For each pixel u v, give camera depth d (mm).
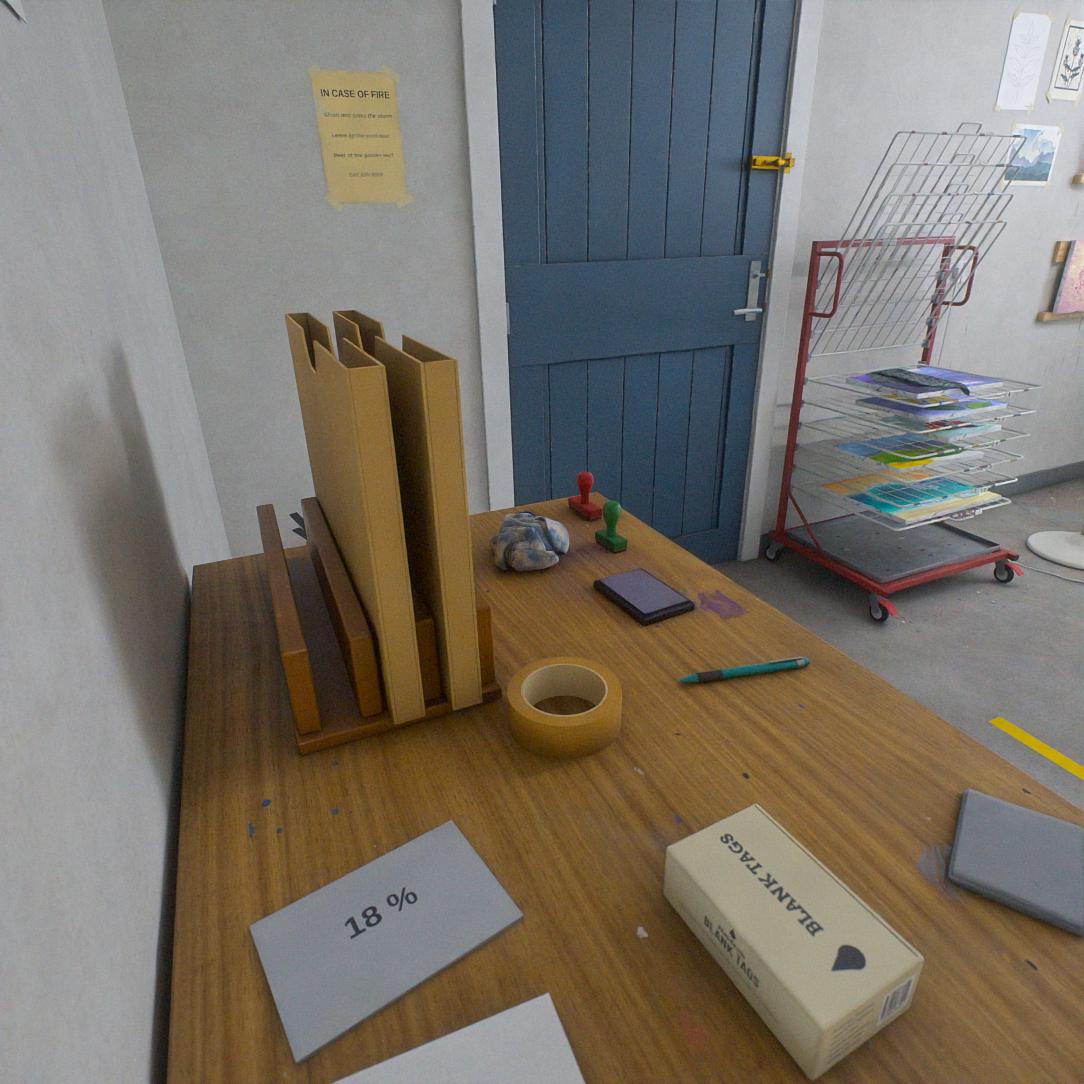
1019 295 3006
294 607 639
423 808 543
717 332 2438
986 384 2343
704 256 2319
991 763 574
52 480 426
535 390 2234
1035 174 2777
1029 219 2860
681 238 2259
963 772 565
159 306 1374
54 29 783
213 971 426
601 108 2003
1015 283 2967
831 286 2569
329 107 1720
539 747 590
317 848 510
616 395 2378
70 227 643
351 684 662
